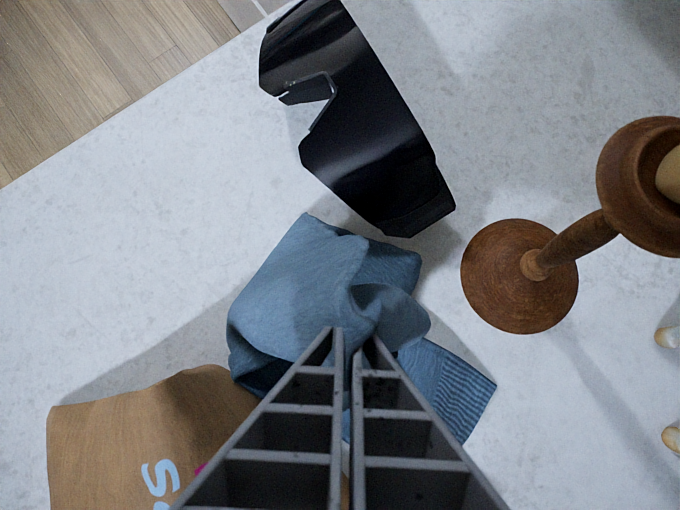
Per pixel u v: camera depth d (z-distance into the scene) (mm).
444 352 264
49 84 1154
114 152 298
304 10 287
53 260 285
